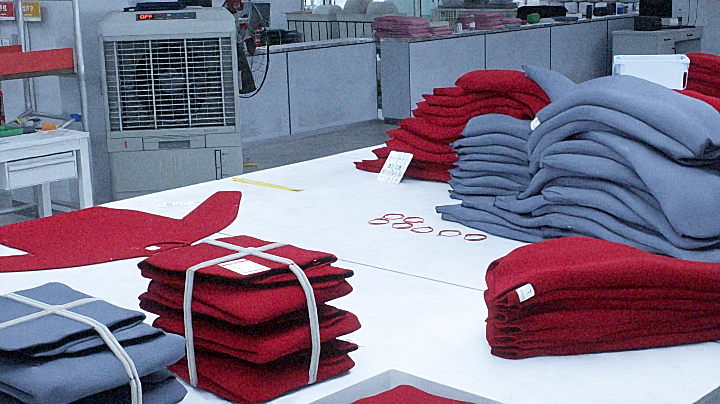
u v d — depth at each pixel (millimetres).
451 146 4034
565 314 2303
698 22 14142
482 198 3537
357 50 11524
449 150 4047
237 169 7246
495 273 2389
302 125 11076
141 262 2287
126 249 3281
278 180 4291
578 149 3094
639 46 13406
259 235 3439
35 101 7579
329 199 3923
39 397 1701
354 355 2373
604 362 2288
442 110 4067
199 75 7280
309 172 4434
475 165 3735
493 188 3707
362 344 2436
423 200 3861
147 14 7018
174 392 1905
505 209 3351
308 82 11061
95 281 2991
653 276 2329
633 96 2992
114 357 1808
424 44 11606
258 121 10636
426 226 3488
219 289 2164
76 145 5997
